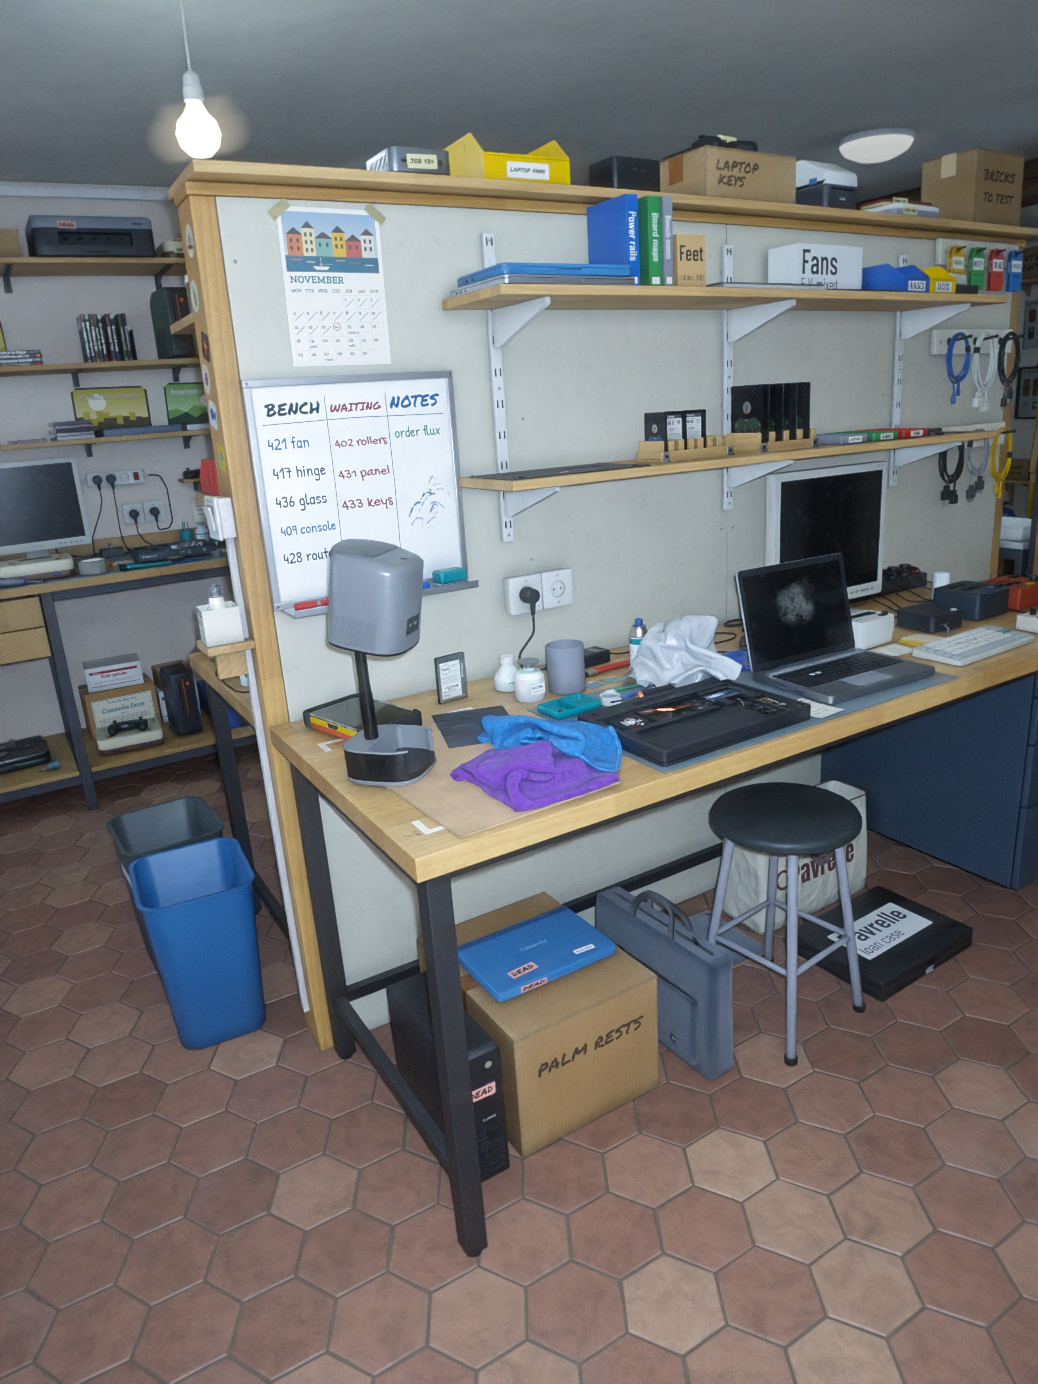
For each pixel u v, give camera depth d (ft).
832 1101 5.980
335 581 4.565
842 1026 6.689
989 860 7.394
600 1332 4.559
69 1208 5.493
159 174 11.355
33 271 11.090
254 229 5.251
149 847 8.175
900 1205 5.161
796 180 7.533
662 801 4.966
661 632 6.282
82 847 10.448
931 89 9.886
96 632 12.830
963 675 6.105
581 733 5.023
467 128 10.435
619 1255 4.984
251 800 11.451
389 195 5.597
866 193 15.210
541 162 5.928
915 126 11.321
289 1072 6.591
